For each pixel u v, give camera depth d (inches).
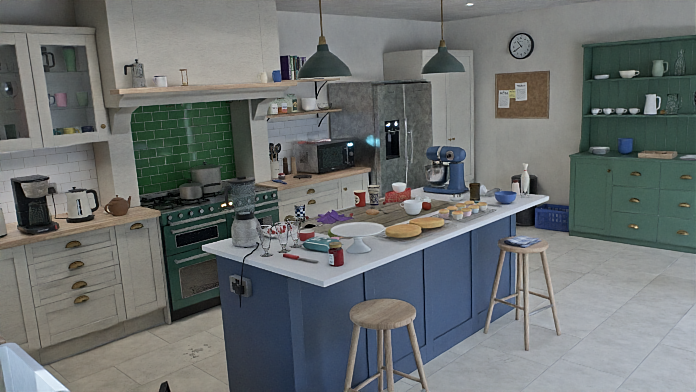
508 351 146.33
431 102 247.97
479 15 272.53
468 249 151.35
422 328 139.83
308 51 232.77
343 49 246.77
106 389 137.68
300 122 232.98
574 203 243.23
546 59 259.43
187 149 197.62
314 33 234.11
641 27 229.92
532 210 265.89
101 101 162.59
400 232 121.02
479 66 283.74
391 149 238.66
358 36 252.53
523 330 157.97
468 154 284.24
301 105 228.41
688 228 213.89
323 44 118.69
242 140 206.54
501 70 275.84
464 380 133.34
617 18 235.59
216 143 205.67
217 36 177.43
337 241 117.79
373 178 231.67
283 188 198.91
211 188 186.61
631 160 223.84
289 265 108.86
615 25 236.59
